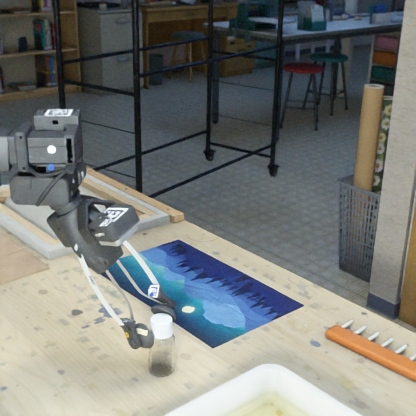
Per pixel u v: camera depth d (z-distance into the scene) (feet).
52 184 2.642
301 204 12.035
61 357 3.350
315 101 16.500
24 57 19.616
